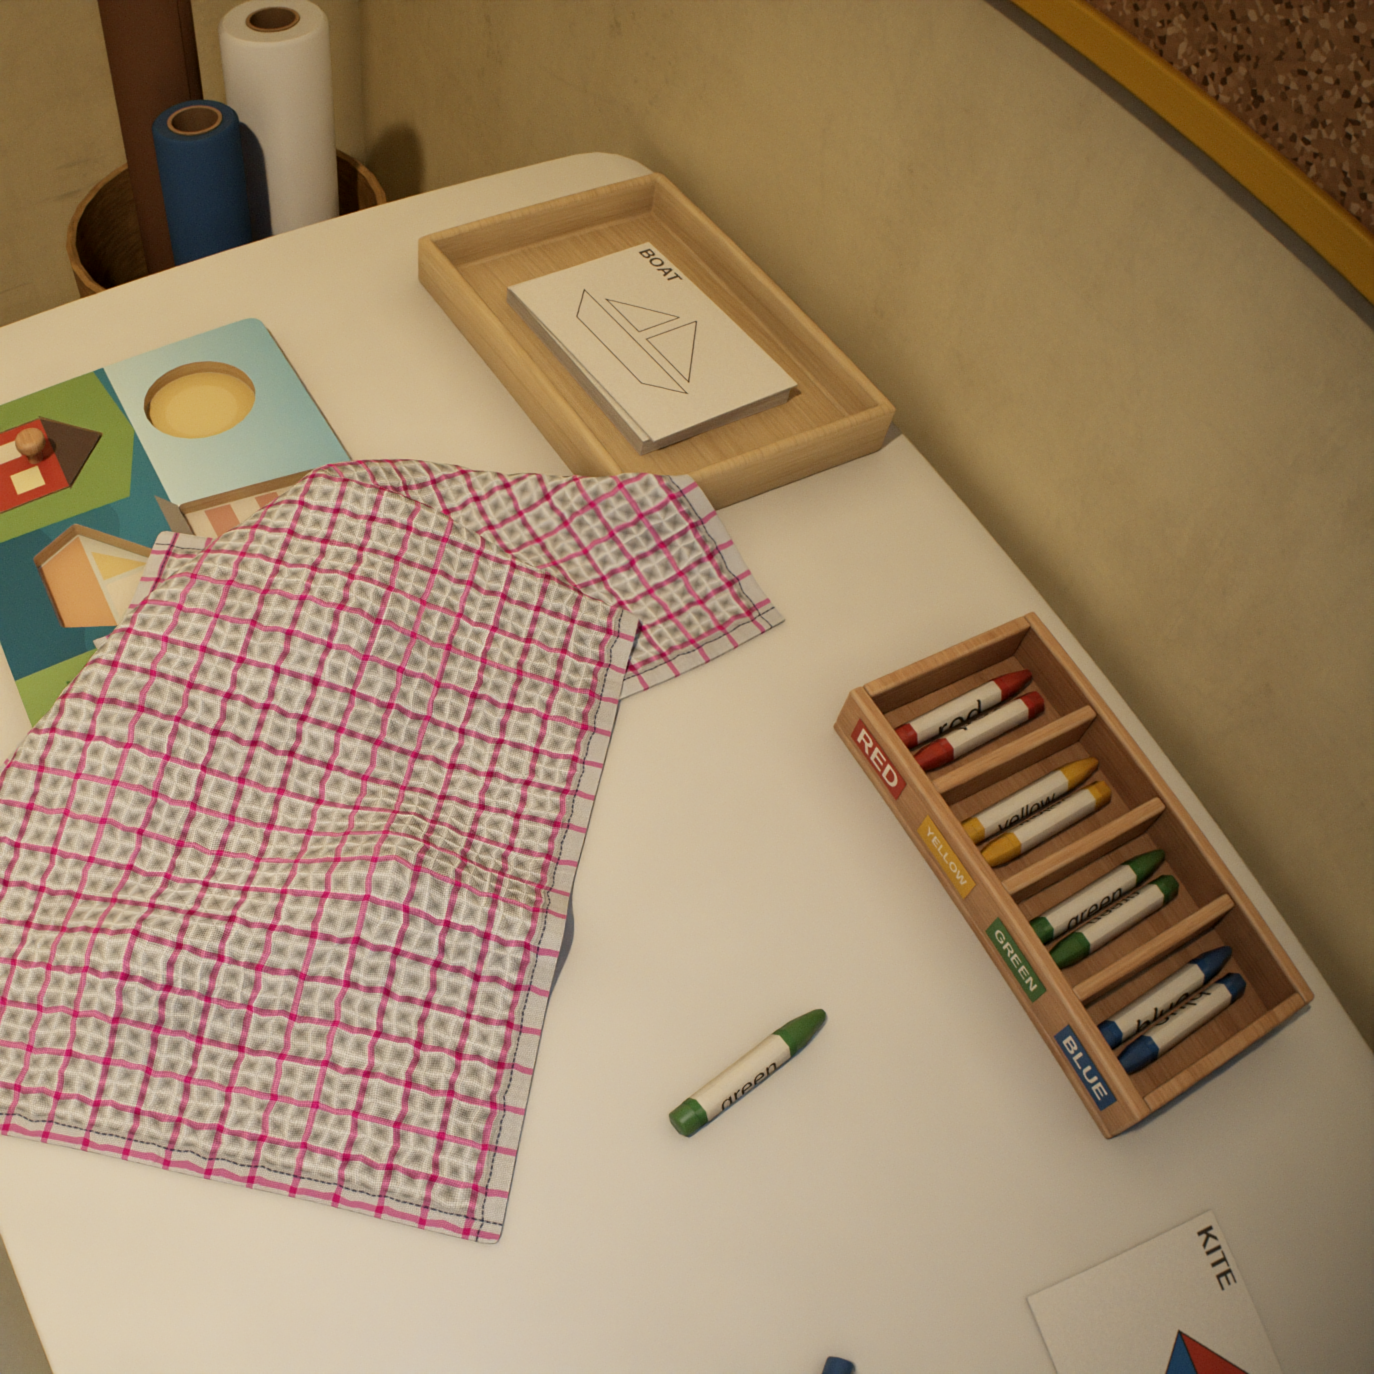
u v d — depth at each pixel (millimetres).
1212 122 443
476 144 1116
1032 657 643
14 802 604
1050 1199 536
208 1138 553
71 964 569
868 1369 507
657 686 656
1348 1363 494
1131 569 630
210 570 635
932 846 598
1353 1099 550
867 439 714
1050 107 538
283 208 1004
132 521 691
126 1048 564
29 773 606
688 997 582
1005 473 692
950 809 585
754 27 705
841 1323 516
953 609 679
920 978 584
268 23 906
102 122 1199
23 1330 1020
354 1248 534
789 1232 534
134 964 561
